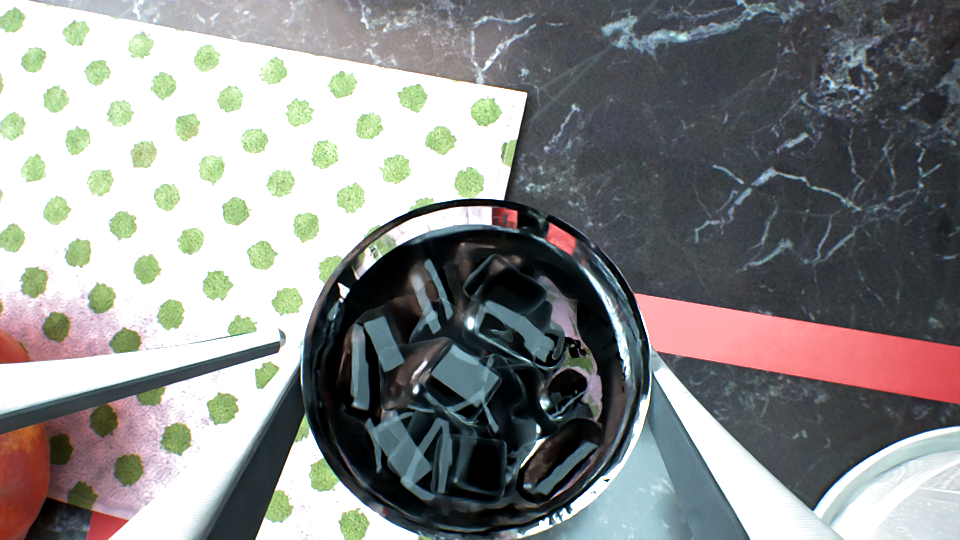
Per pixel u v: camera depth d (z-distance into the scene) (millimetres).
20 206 416
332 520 372
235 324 393
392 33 415
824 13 393
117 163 414
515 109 397
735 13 398
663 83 395
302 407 168
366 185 398
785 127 385
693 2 401
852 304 368
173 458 385
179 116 415
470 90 401
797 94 387
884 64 385
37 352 401
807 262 374
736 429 364
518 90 403
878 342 364
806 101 386
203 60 419
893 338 364
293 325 390
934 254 368
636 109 395
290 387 159
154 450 386
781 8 396
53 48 429
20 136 423
